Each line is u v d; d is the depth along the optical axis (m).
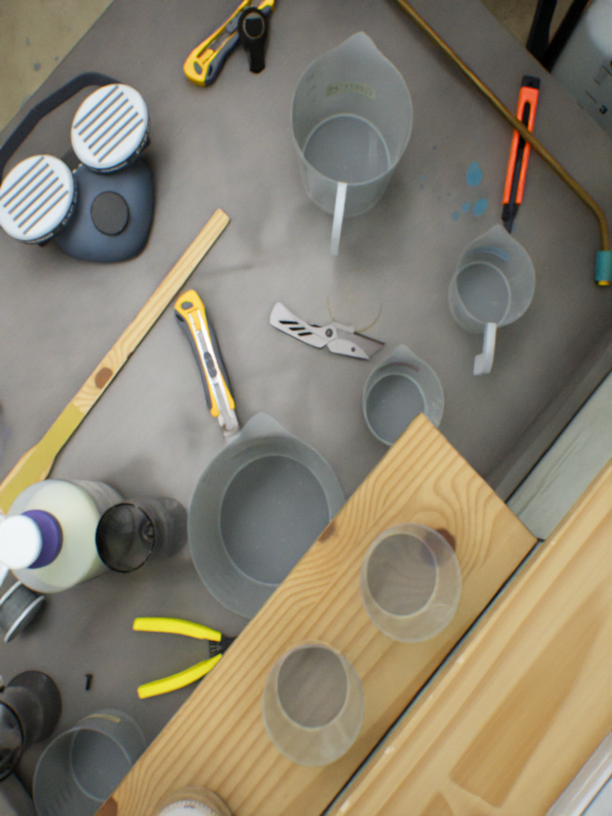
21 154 1.014
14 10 1.956
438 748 0.560
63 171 0.915
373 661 0.681
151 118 1.017
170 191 1.011
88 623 0.979
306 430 0.993
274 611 0.683
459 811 0.558
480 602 0.684
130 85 1.019
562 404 0.905
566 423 0.904
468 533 0.687
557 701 0.562
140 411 0.995
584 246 1.007
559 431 0.903
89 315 1.002
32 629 0.979
